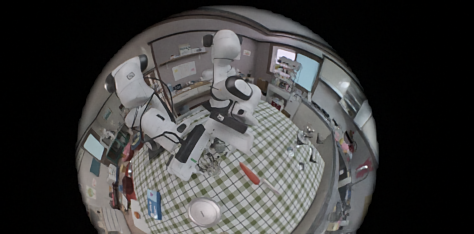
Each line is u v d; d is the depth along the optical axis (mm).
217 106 699
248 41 566
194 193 431
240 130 250
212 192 437
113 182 627
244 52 958
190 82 1234
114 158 1109
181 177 250
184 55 528
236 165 504
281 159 514
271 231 304
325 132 810
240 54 1014
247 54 1037
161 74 687
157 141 227
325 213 159
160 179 457
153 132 189
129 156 1170
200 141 317
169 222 326
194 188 445
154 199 349
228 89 221
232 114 295
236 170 491
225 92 239
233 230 332
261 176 471
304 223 288
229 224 352
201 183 459
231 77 198
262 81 1676
